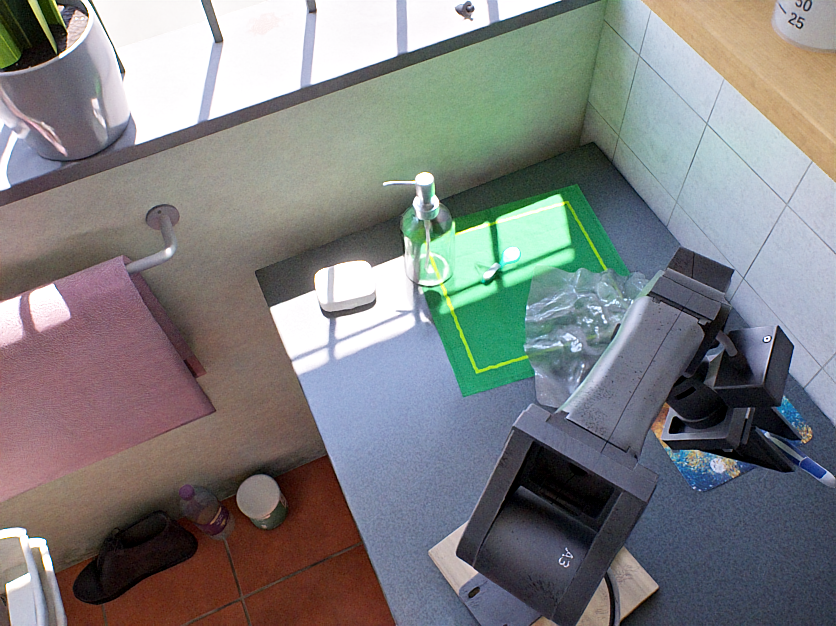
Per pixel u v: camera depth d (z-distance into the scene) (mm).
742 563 811
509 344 980
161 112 868
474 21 927
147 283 1061
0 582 1037
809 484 854
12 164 835
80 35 763
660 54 941
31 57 744
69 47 752
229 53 921
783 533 826
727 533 829
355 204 1117
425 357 977
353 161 1042
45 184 834
